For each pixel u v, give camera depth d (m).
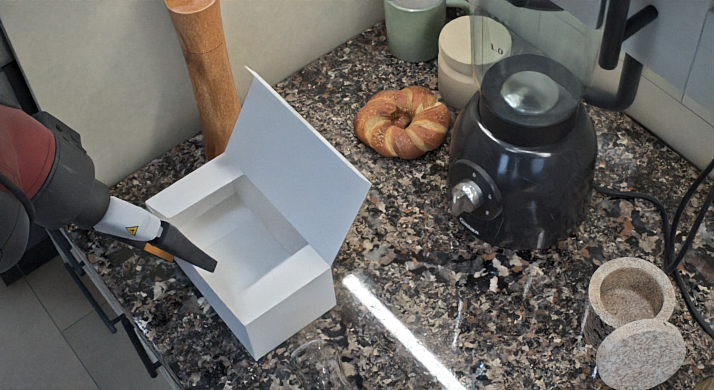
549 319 0.984
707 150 1.064
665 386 0.926
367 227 1.073
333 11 1.209
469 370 0.955
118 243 1.080
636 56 0.579
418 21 1.164
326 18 1.209
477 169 0.962
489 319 0.990
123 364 2.006
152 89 1.083
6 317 2.096
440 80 1.164
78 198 0.830
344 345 0.982
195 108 1.152
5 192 0.669
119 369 1.999
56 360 2.020
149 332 1.005
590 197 1.032
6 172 0.697
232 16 1.095
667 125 1.100
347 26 1.247
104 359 2.016
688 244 0.938
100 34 0.979
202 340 0.996
